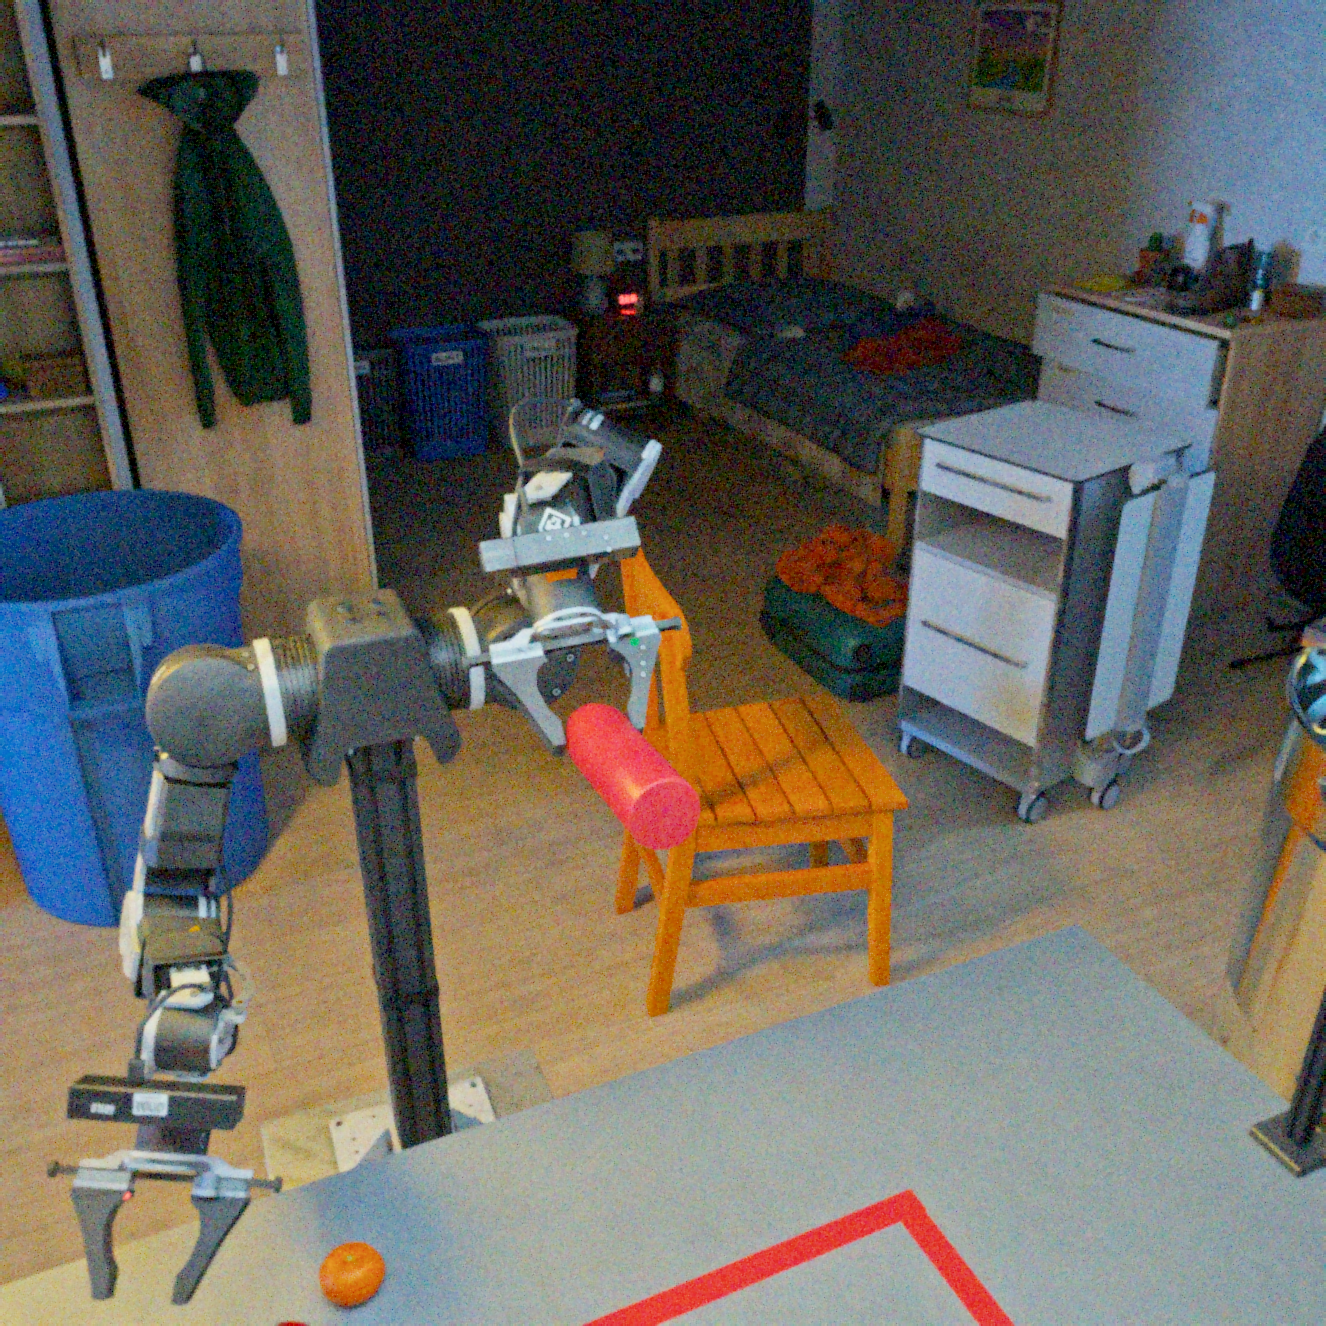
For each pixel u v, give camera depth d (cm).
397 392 561.5
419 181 541.5
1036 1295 111.3
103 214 308.5
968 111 523.5
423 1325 108.9
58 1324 109.0
